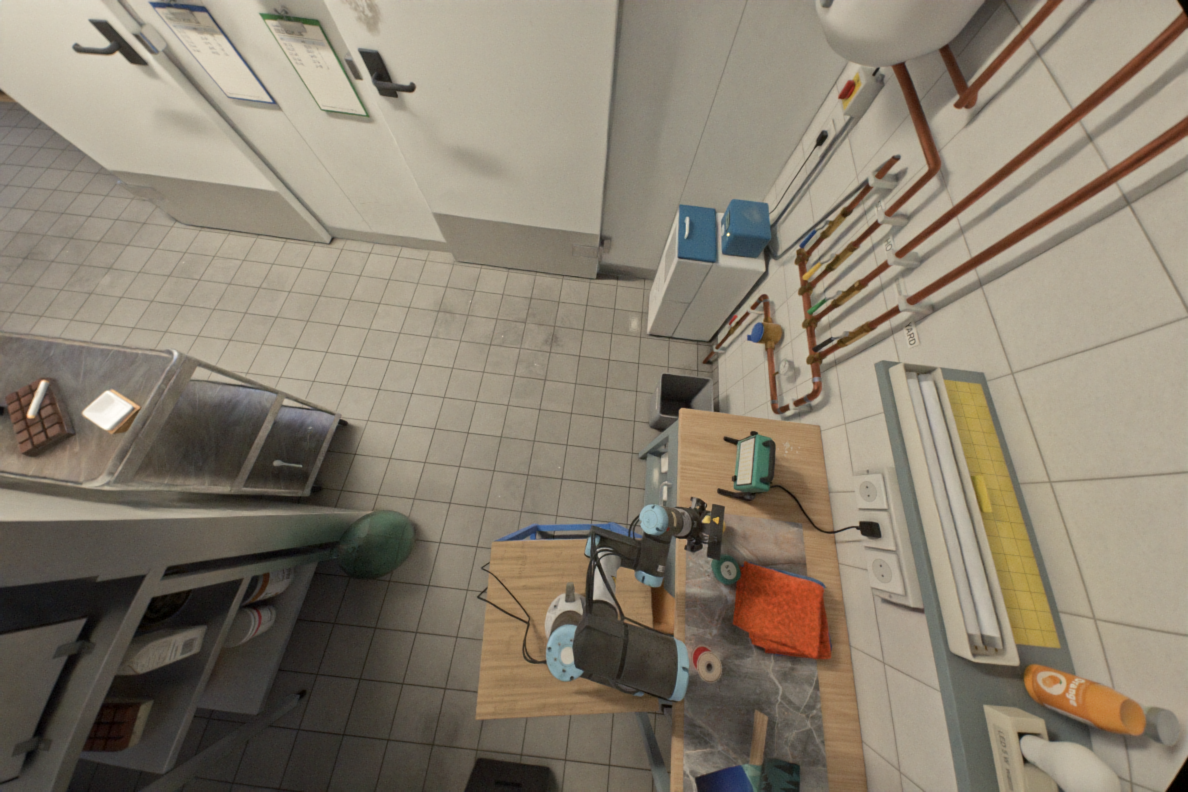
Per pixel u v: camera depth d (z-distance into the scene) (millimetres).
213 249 2276
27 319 2041
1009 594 517
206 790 1369
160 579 893
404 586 1648
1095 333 513
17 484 1154
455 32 1176
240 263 2248
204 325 2081
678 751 789
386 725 1467
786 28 1123
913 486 571
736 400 1732
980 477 556
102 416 1015
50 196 2368
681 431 1060
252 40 1336
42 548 680
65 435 1004
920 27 688
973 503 540
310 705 1479
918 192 847
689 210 1610
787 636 824
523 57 1218
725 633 873
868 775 786
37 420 999
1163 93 458
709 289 1696
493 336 2149
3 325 2021
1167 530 422
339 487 1793
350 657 1544
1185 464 414
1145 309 465
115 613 832
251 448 1343
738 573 890
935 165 748
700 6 1099
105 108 1588
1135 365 469
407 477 1825
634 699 797
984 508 545
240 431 1385
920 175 847
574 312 2241
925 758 672
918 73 890
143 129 1673
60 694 772
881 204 955
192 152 1766
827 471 1035
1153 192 466
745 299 1778
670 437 1178
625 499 1836
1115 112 513
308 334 2093
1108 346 498
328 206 2104
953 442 580
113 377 1087
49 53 1374
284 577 1407
